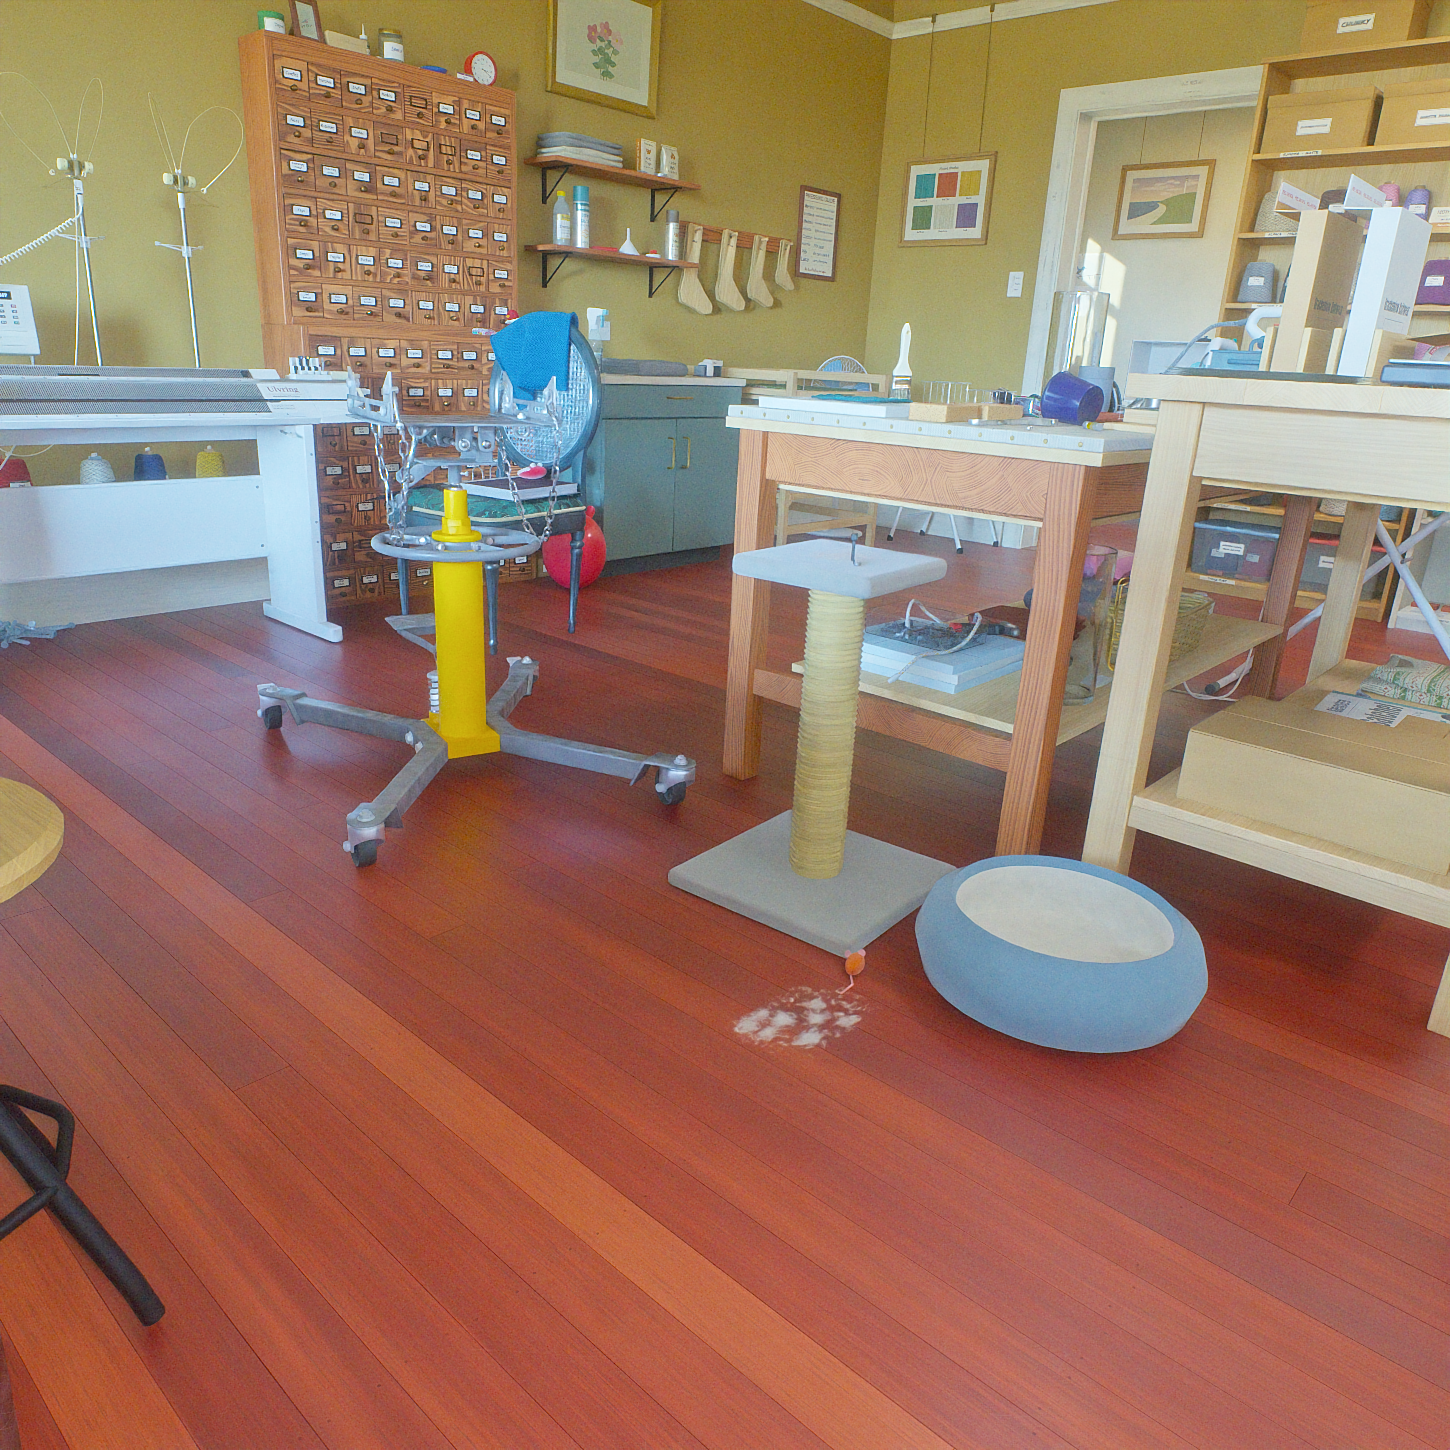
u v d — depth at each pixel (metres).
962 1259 1.143
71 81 3.032
